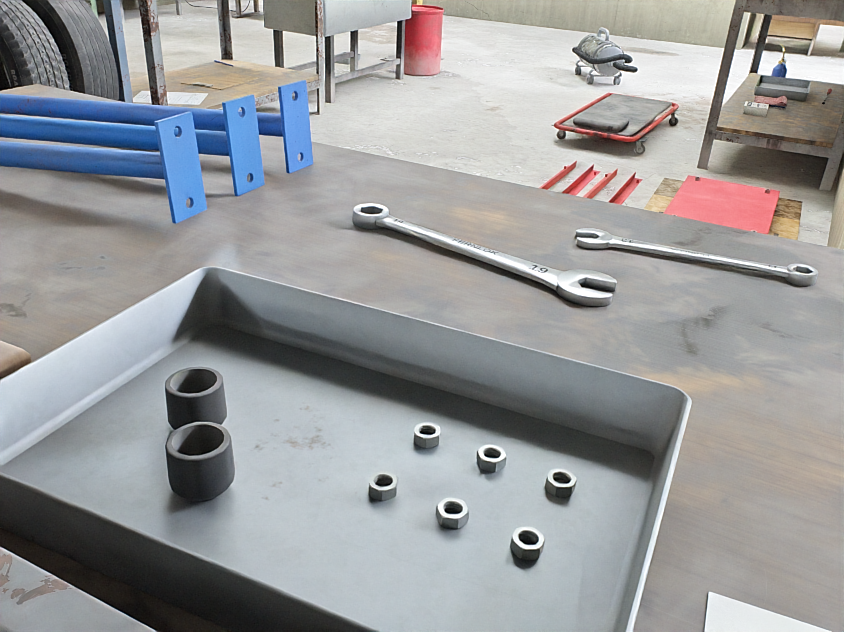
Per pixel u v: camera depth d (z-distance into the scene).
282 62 4.382
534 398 0.421
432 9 5.117
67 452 0.377
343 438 0.397
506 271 0.593
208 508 0.348
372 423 0.409
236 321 0.491
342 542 0.334
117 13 2.786
